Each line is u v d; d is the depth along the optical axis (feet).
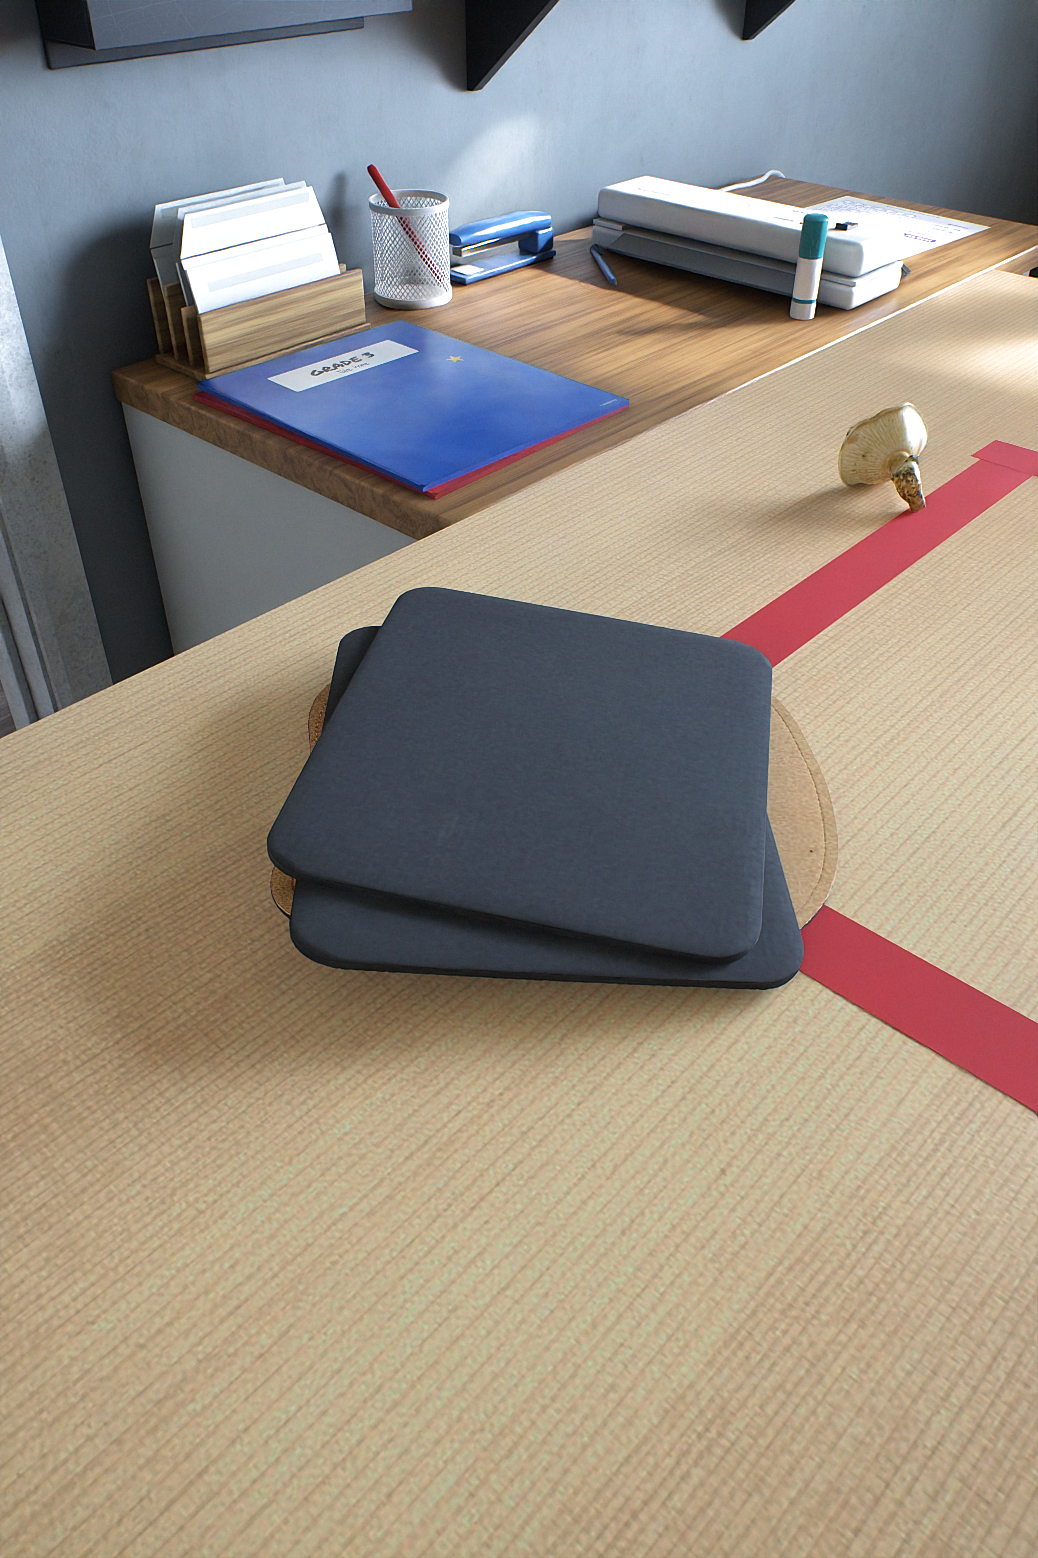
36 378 3.559
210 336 3.521
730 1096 1.390
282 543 3.481
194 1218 1.267
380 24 3.900
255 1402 1.121
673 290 4.298
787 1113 1.373
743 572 2.348
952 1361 1.154
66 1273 1.219
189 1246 1.243
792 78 5.634
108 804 1.794
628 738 1.825
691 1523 1.044
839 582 2.318
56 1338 1.167
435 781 1.700
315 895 1.526
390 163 4.163
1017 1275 1.222
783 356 3.782
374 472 3.094
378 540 3.153
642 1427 1.105
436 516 2.922
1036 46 7.280
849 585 2.309
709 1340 1.168
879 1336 1.172
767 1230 1.259
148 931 1.591
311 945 1.462
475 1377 1.140
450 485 3.014
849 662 2.101
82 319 3.585
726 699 1.933
